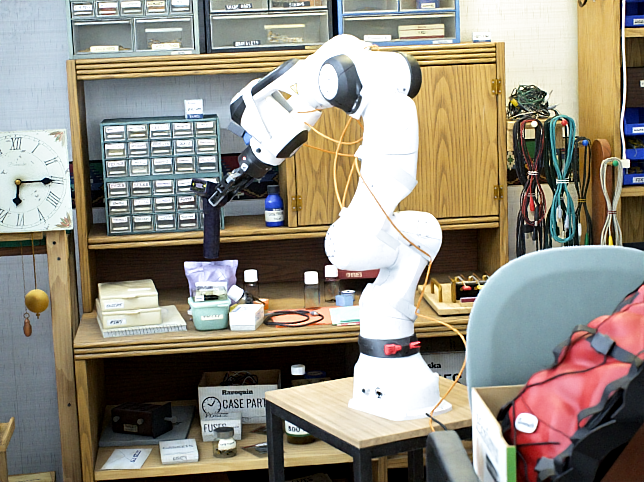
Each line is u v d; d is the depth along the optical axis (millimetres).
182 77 3567
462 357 3450
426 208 3386
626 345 2025
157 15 3267
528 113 3375
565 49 3669
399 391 2662
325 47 2763
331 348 3692
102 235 3347
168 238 3326
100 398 3424
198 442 3253
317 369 3697
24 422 3658
